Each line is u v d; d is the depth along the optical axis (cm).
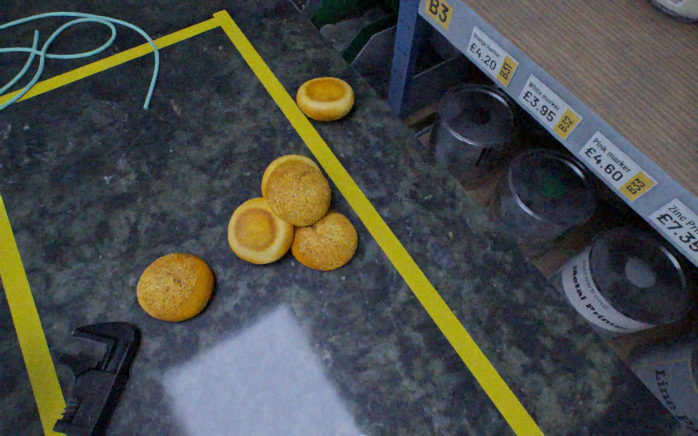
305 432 36.3
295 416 36.9
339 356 39.6
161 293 38.4
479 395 38.3
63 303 41.0
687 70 44.4
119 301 41.3
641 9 49.3
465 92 75.3
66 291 41.6
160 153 50.3
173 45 59.7
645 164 38.5
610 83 43.0
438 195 48.8
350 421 36.8
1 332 39.5
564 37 46.3
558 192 65.4
